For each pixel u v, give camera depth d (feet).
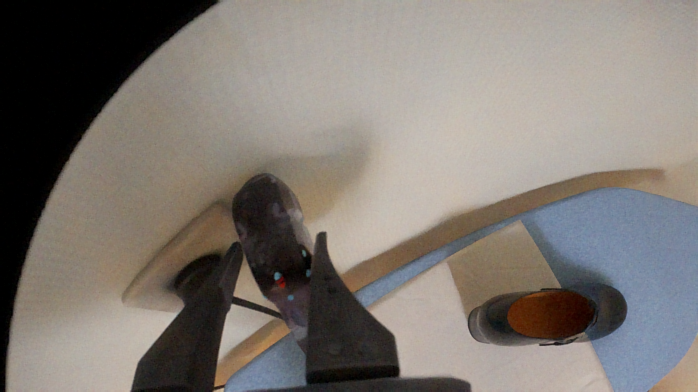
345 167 0.523
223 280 0.325
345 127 0.389
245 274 0.692
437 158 0.693
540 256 1.390
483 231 1.319
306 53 0.178
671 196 2.433
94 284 0.219
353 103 0.335
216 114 0.184
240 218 0.316
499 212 1.700
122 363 0.487
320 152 0.423
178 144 0.178
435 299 1.305
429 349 1.327
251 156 0.315
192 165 0.235
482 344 1.378
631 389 1.610
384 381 0.294
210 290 0.306
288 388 0.265
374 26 0.180
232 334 1.048
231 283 0.357
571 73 0.428
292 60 0.178
